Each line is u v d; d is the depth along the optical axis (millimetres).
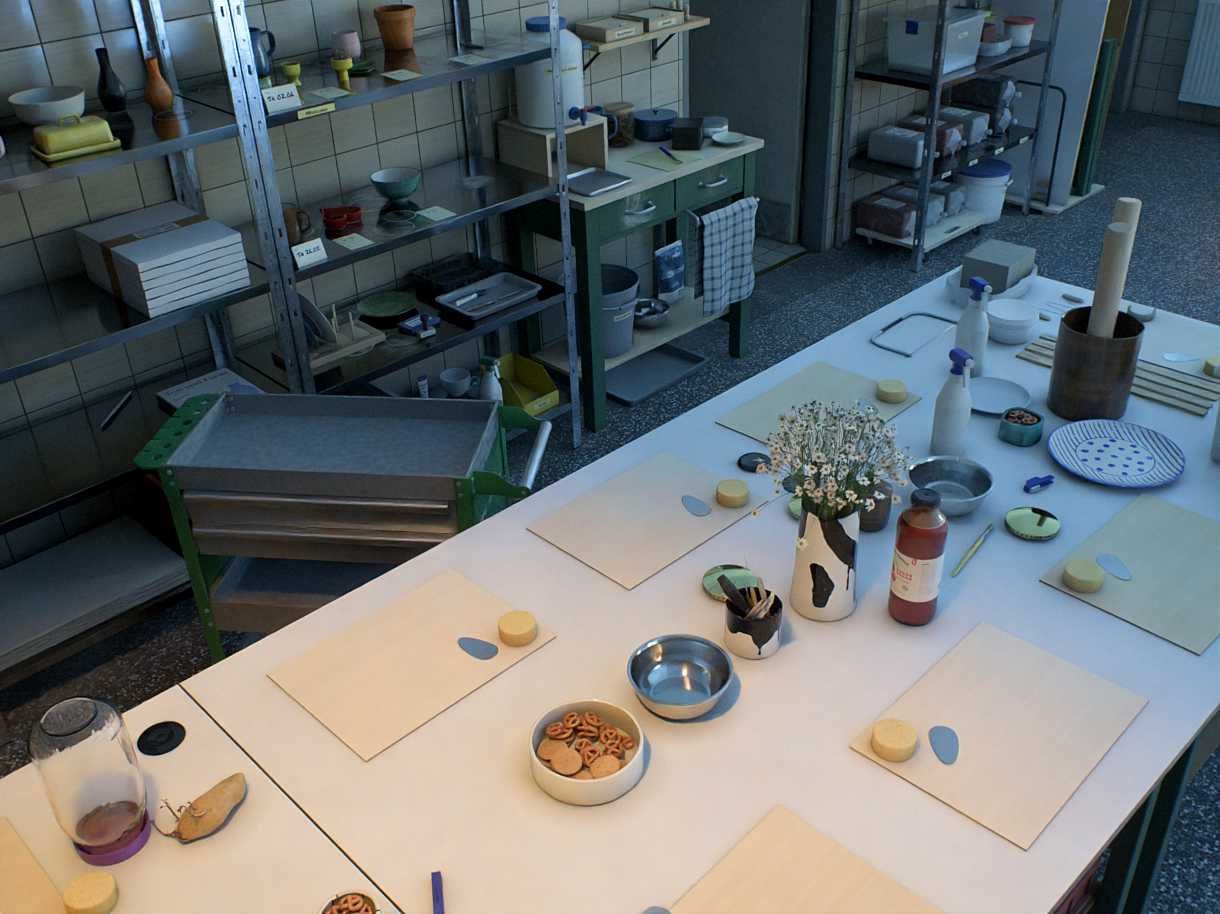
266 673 1981
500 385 3926
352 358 3419
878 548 2220
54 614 3016
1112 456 2452
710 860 1618
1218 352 2845
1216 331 2942
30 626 2977
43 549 3328
